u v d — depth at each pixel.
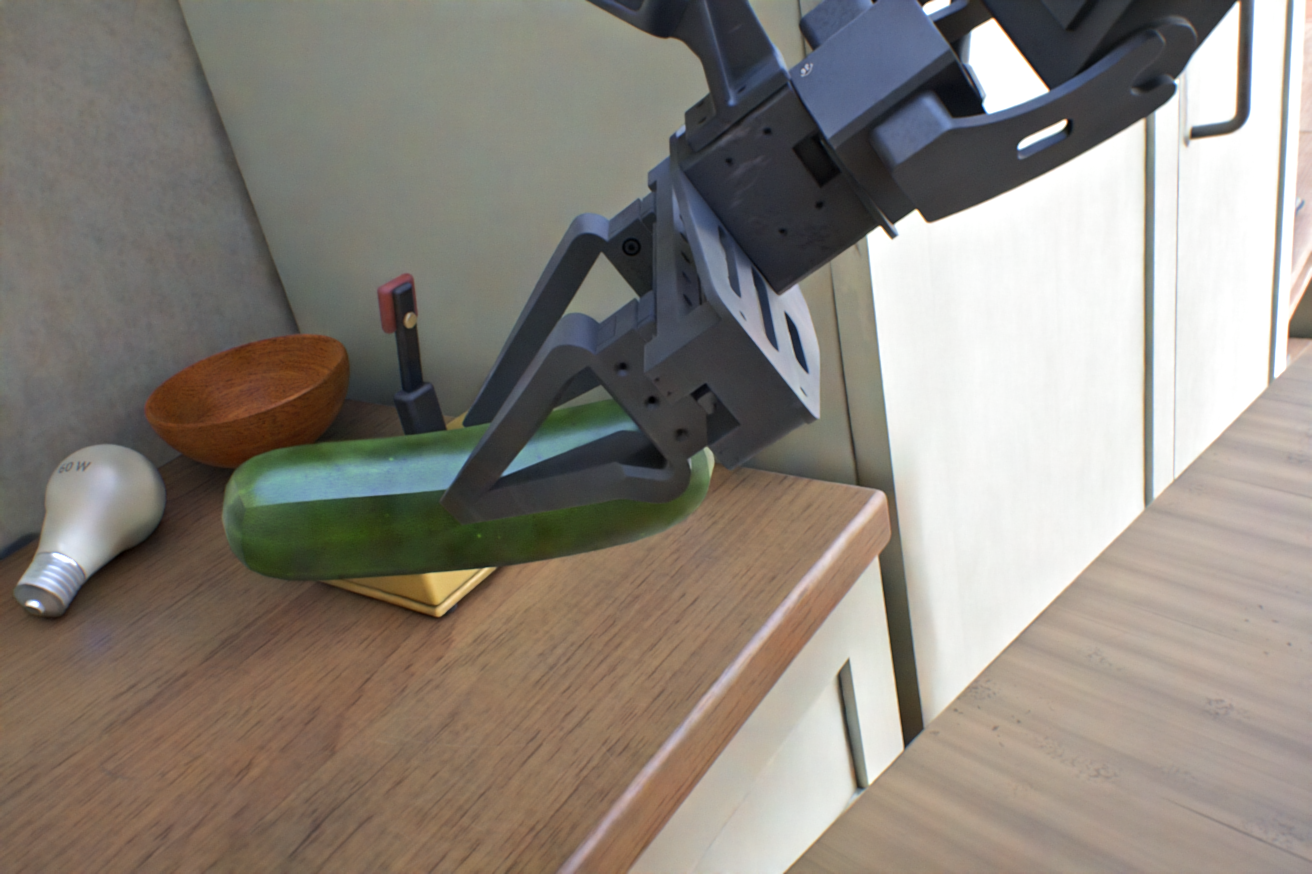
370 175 0.711
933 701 0.673
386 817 0.442
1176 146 0.926
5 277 0.690
